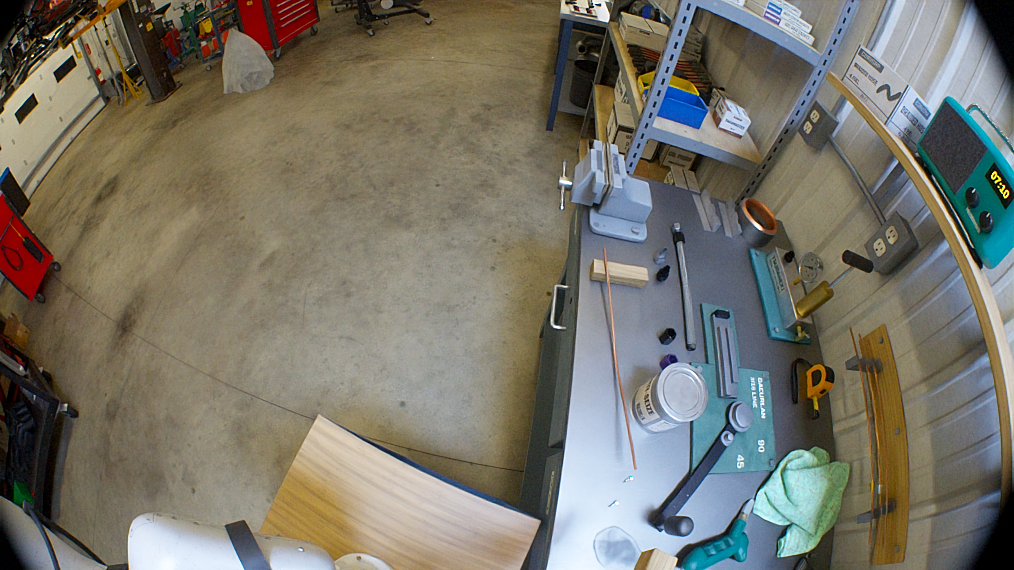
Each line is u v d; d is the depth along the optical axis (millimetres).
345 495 475
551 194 2083
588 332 595
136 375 1239
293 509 447
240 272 1655
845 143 544
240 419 1250
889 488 275
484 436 1339
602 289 643
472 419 1374
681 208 784
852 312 512
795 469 435
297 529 429
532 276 1759
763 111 920
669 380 454
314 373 1413
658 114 935
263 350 1440
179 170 2139
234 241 1765
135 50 2311
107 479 872
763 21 533
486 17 4052
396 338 1537
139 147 2409
